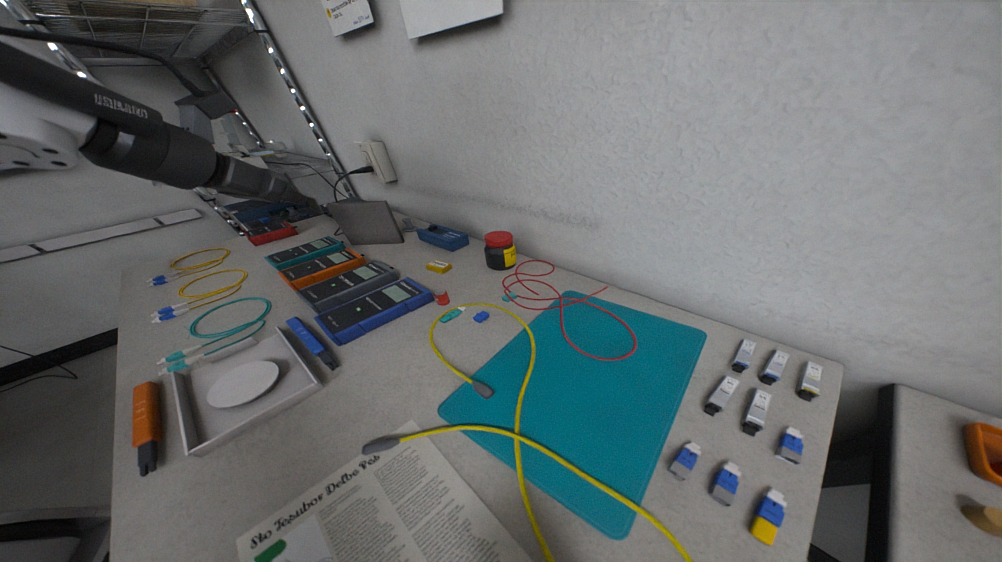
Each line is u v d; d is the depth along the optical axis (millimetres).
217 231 1476
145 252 1341
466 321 440
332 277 526
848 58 202
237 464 285
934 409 284
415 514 240
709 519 226
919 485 235
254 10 637
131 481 279
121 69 1040
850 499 465
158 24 686
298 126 957
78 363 1351
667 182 331
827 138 232
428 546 223
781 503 226
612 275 481
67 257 1194
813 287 305
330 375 371
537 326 416
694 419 292
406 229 751
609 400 312
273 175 393
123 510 258
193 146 322
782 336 362
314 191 1368
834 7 192
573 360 361
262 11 644
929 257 238
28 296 1182
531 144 416
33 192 1058
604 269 484
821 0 194
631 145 330
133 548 235
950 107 189
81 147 273
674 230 362
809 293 312
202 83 1181
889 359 304
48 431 1061
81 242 1185
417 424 307
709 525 223
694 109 273
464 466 270
